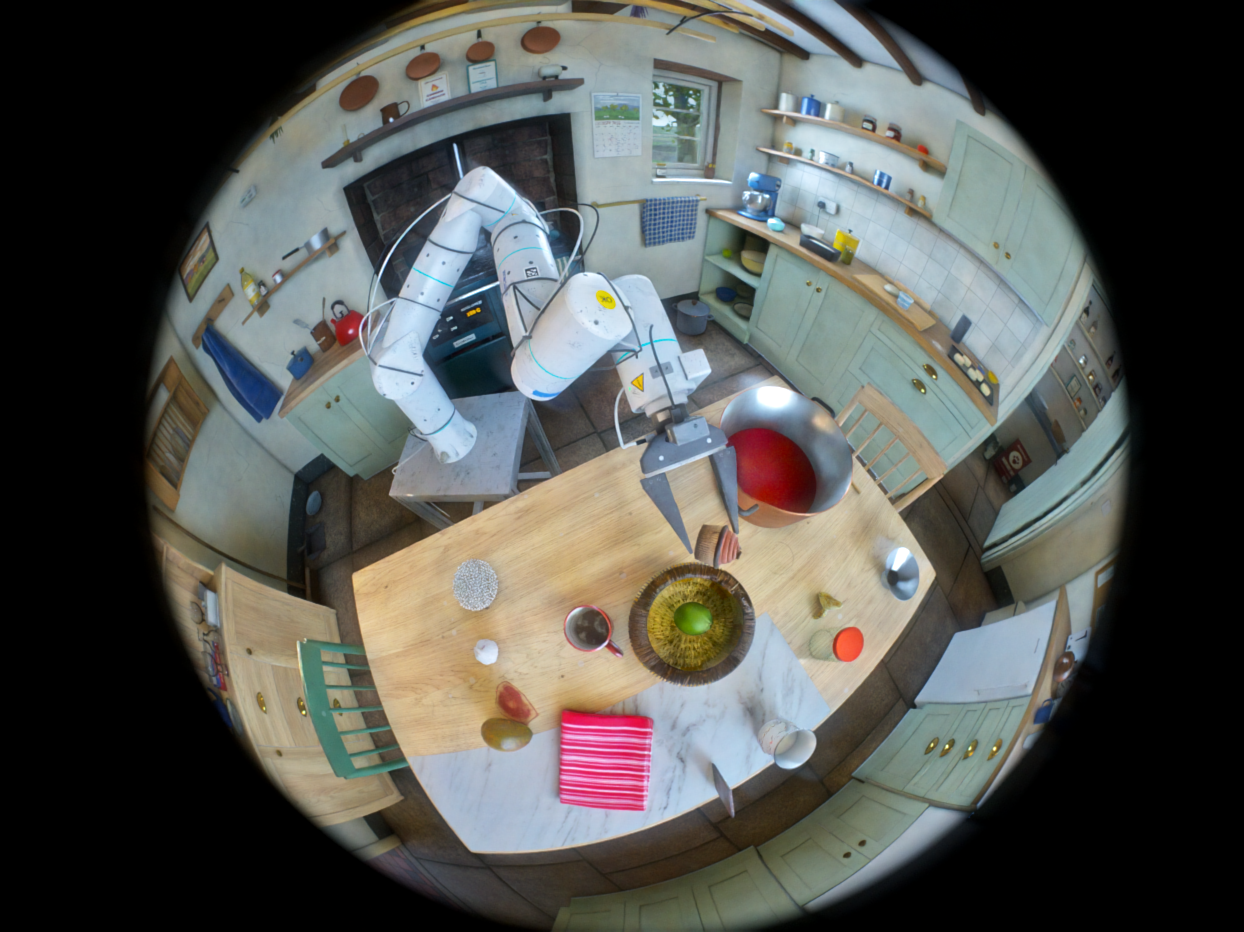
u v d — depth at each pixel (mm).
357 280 930
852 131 720
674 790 301
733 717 389
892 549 549
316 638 706
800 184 1376
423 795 475
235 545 484
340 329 891
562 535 599
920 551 534
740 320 2106
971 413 765
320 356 943
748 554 573
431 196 1090
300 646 272
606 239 1587
